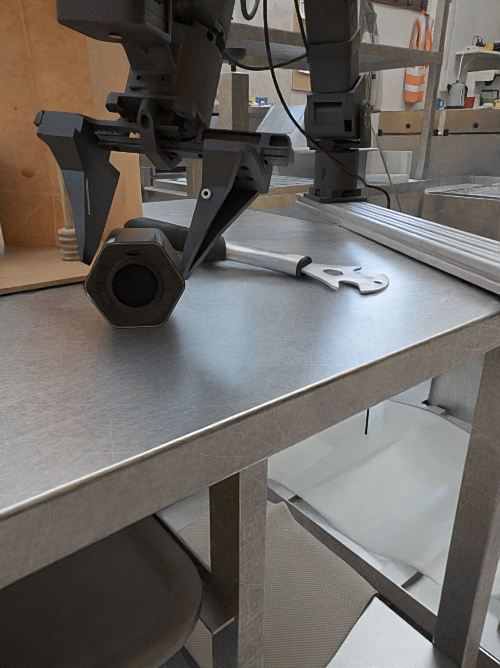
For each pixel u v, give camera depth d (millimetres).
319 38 609
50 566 344
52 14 446
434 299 381
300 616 673
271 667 611
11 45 457
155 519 380
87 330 318
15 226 513
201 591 326
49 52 458
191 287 405
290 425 249
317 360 280
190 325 328
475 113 2779
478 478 540
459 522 571
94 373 263
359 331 320
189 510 855
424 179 1903
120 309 317
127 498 199
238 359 280
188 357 282
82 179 332
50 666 282
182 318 339
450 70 5053
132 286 313
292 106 2698
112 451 201
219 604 326
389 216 599
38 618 309
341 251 525
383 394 294
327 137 691
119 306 316
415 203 1935
